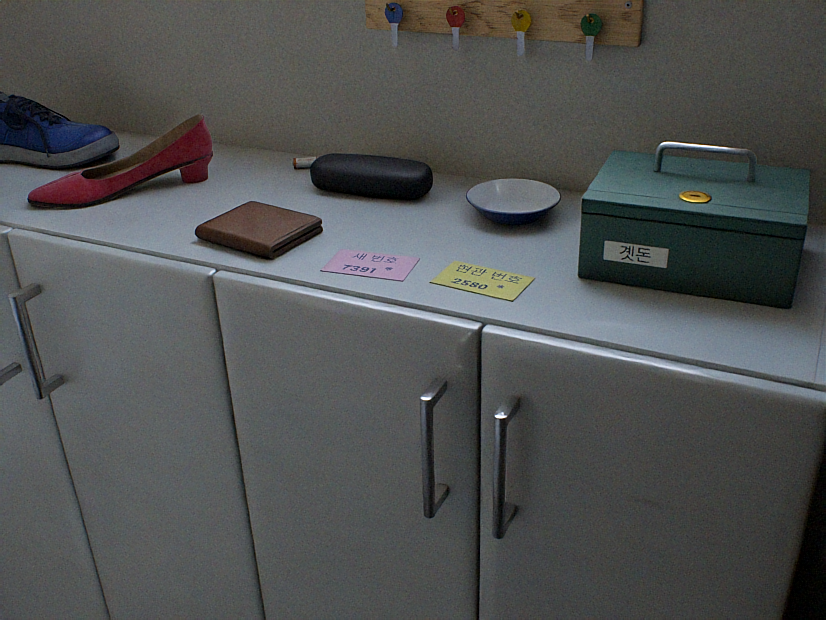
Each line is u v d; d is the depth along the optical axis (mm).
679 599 837
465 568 946
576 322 801
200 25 1220
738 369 728
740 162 987
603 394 772
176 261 952
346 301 861
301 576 1076
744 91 952
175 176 1176
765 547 769
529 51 1036
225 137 1287
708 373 731
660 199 830
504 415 786
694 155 1006
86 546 1272
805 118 937
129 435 1101
